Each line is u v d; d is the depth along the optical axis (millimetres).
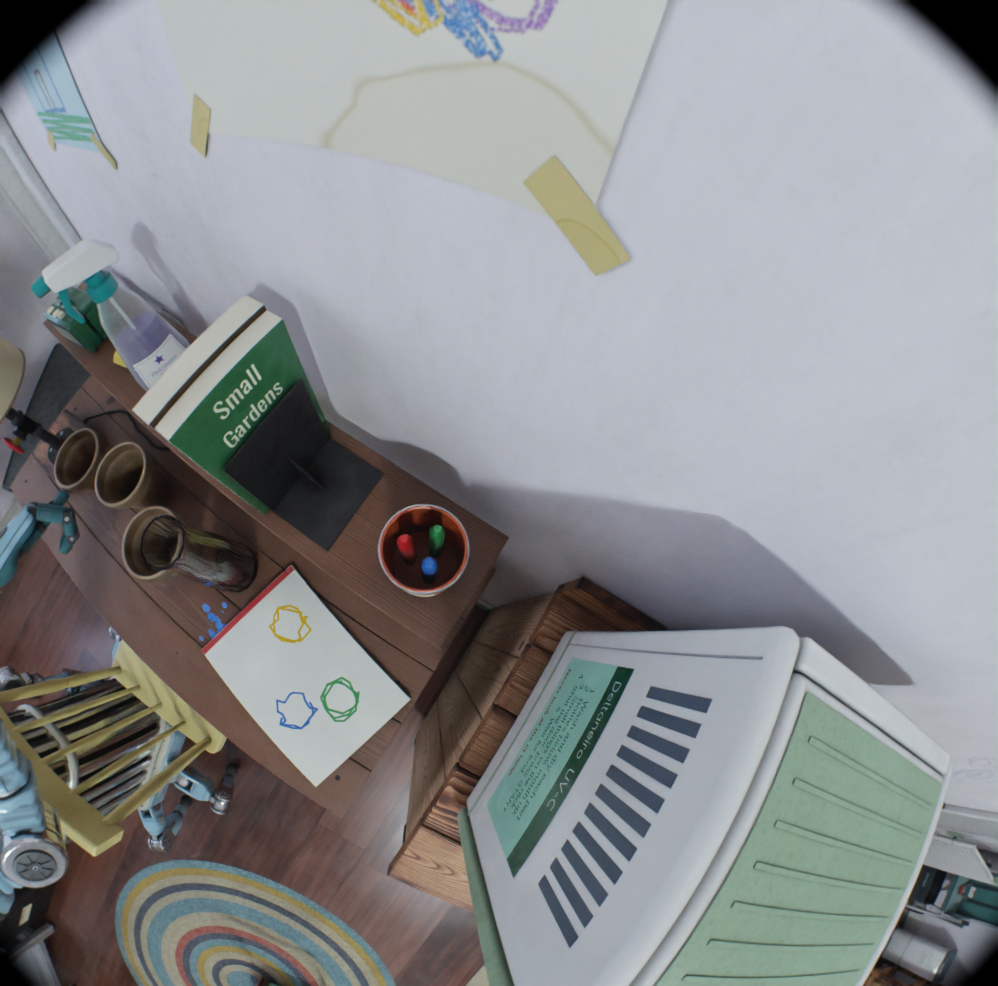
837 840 140
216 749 689
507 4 62
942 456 106
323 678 527
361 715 522
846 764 155
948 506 118
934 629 178
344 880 974
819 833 141
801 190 76
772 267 103
